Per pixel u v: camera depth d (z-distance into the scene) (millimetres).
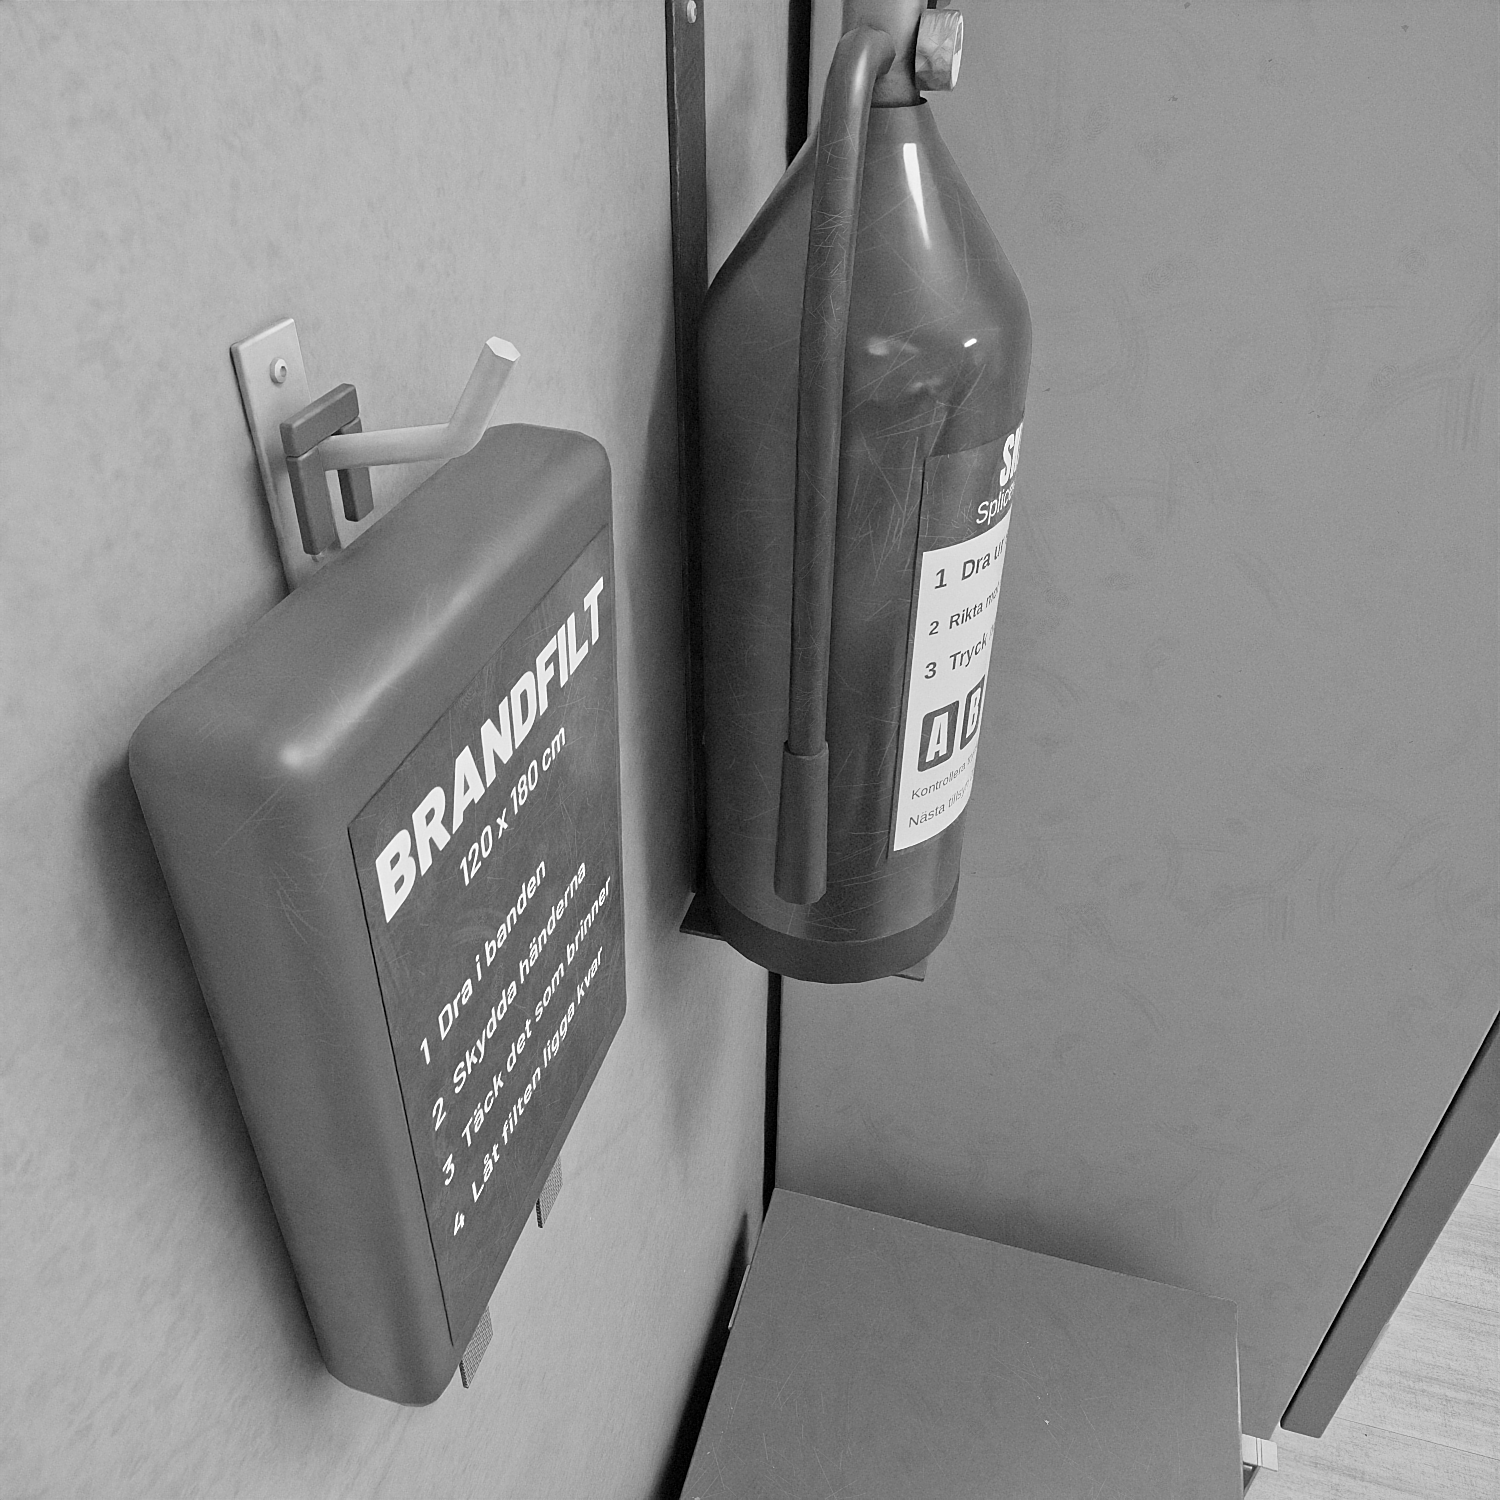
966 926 976
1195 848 875
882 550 537
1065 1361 1015
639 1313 817
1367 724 786
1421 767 792
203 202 258
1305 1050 955
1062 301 690
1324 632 759
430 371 358
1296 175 625
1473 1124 954
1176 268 665
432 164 341
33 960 247
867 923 671
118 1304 291
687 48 504
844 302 464
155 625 265
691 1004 813
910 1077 1097
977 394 509
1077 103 633
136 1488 310
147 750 242
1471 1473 1341
